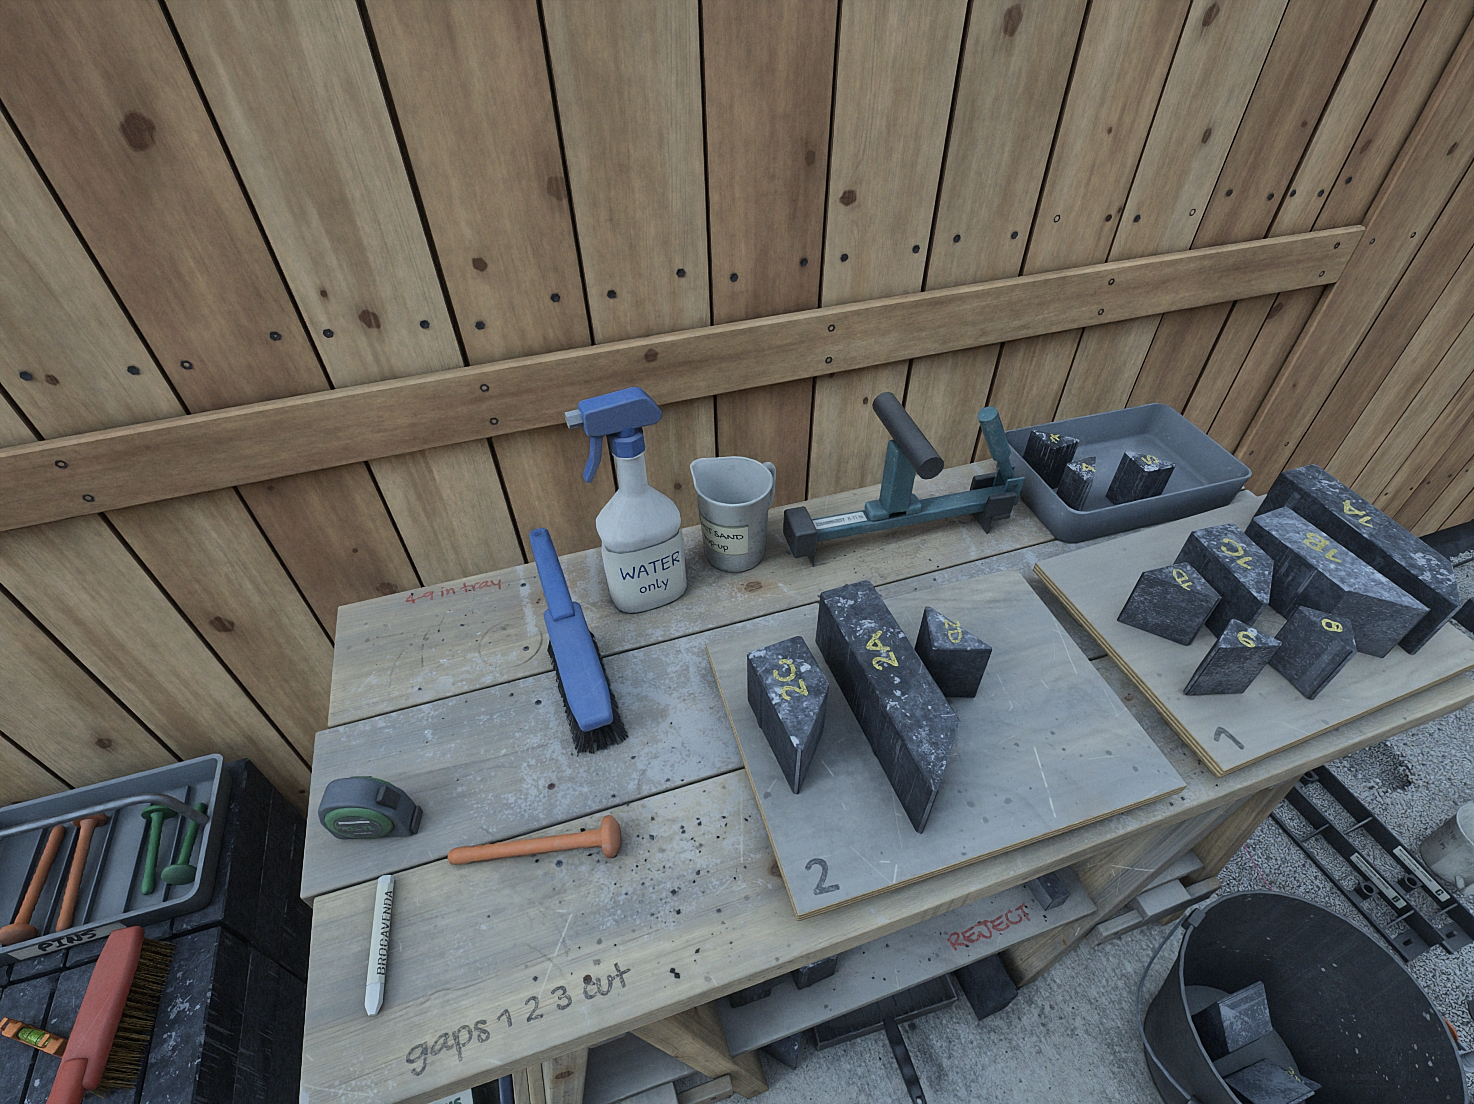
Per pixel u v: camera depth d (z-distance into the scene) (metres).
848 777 0.686
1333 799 1.571
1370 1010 1.045
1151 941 1.298
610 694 0.788
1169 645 0.794
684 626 0.867
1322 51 0.879
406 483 0.877
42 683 0.897
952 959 1.011
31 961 0.848
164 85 0.569
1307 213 1.049
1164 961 1.274
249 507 0.832
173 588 0.871
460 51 0.618
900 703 0.651
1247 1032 1.020
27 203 0.589
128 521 0.798
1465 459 1.753
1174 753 0.741
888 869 0.624
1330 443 1.495
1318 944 1.091
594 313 0.812
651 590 0.861
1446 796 1.570
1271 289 1.107
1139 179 0.920
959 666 0.710
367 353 0.761
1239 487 0.979
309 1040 0.565
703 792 0.716
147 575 0.847
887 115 0.768
